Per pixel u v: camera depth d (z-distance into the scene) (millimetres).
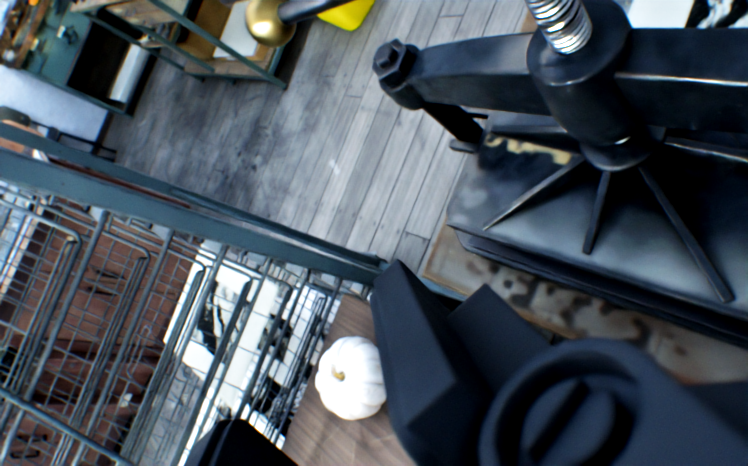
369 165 2083
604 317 703
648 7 785
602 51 381
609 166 543
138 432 664
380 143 2078
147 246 2350
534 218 631
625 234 553
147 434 663
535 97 490
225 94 3168
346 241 2042
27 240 1950
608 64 382
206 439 68
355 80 2317
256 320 975
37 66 3583
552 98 431
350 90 2320
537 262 713
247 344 972
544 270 704
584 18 374
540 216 626
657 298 601
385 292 60
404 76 600
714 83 350
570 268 680
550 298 761
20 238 1967
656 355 648
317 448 671
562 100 424
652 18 776
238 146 2863
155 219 564
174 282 2523
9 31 3709
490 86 507
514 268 766
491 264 844
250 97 2940
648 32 383
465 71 505
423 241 1779
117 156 4171
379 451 605
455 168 1780
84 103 4372
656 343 652
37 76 3643
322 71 2519
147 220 559
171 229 608
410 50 613
